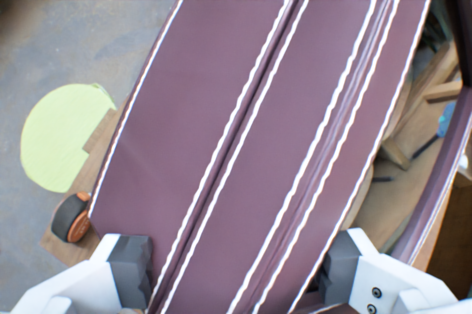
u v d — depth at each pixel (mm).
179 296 84
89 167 475
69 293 67
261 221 73
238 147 83
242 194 78
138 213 108
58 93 889
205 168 90
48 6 1383
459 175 1005
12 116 1216
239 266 73
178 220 93
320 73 72
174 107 109
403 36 73
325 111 68
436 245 851
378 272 75
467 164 1114
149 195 106
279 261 69
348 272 82
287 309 83
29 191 1143
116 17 1390
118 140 134
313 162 67
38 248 1089
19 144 1188
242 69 90
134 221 109
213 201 84
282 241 68
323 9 76
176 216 94
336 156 68
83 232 425
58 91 889
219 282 76
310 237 74
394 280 70
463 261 694
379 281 75
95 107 888
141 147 118
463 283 650
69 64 1305
